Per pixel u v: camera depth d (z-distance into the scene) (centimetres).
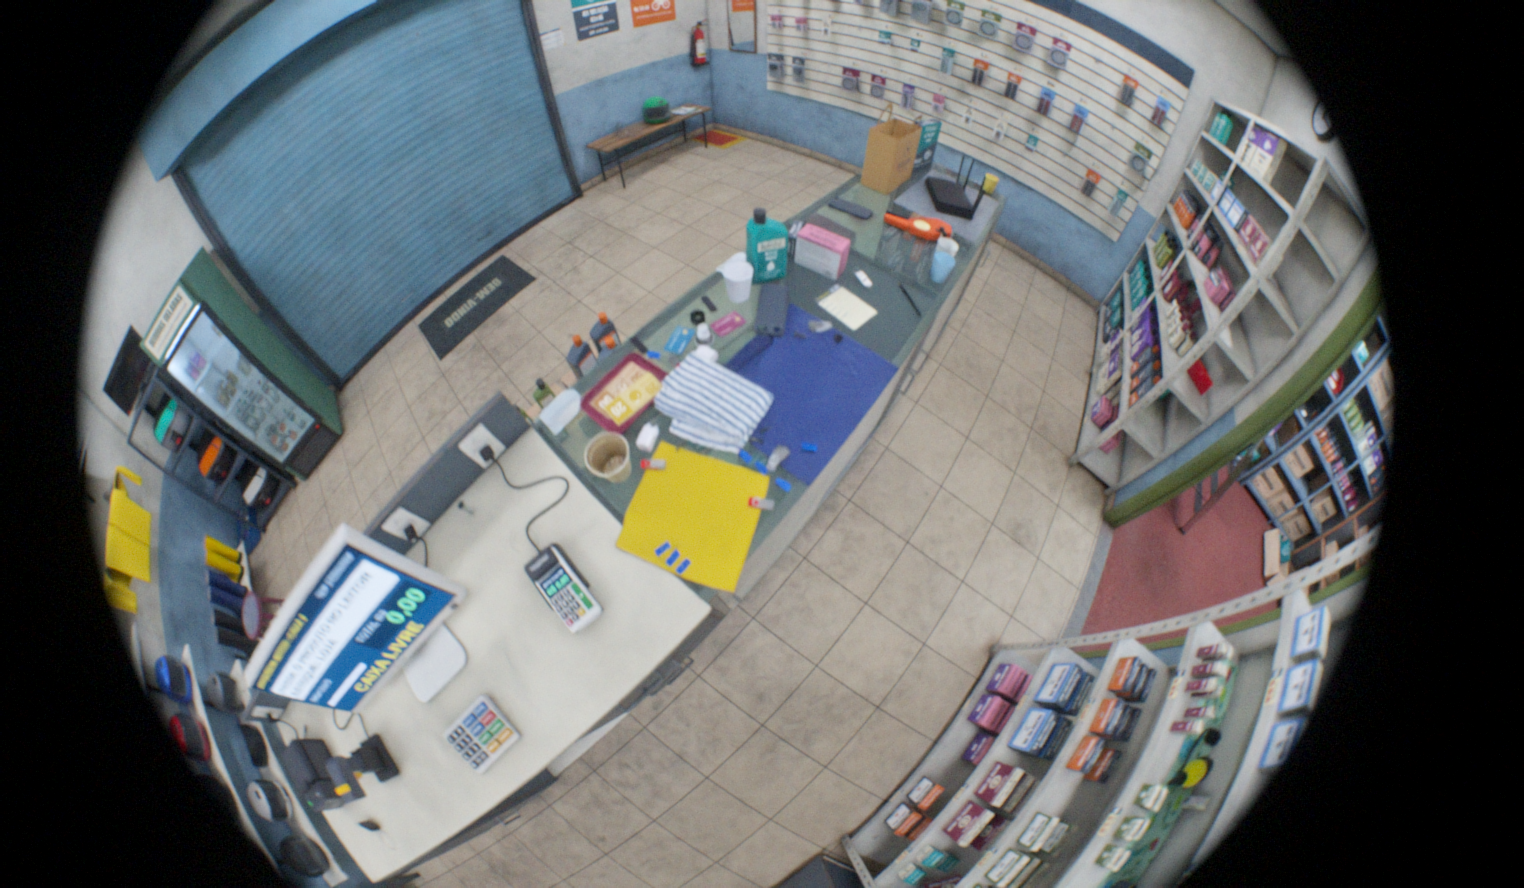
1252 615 85.7
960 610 144.1
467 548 75.8
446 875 58.5
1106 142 151.3
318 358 192.0
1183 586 122.3
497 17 157.0
